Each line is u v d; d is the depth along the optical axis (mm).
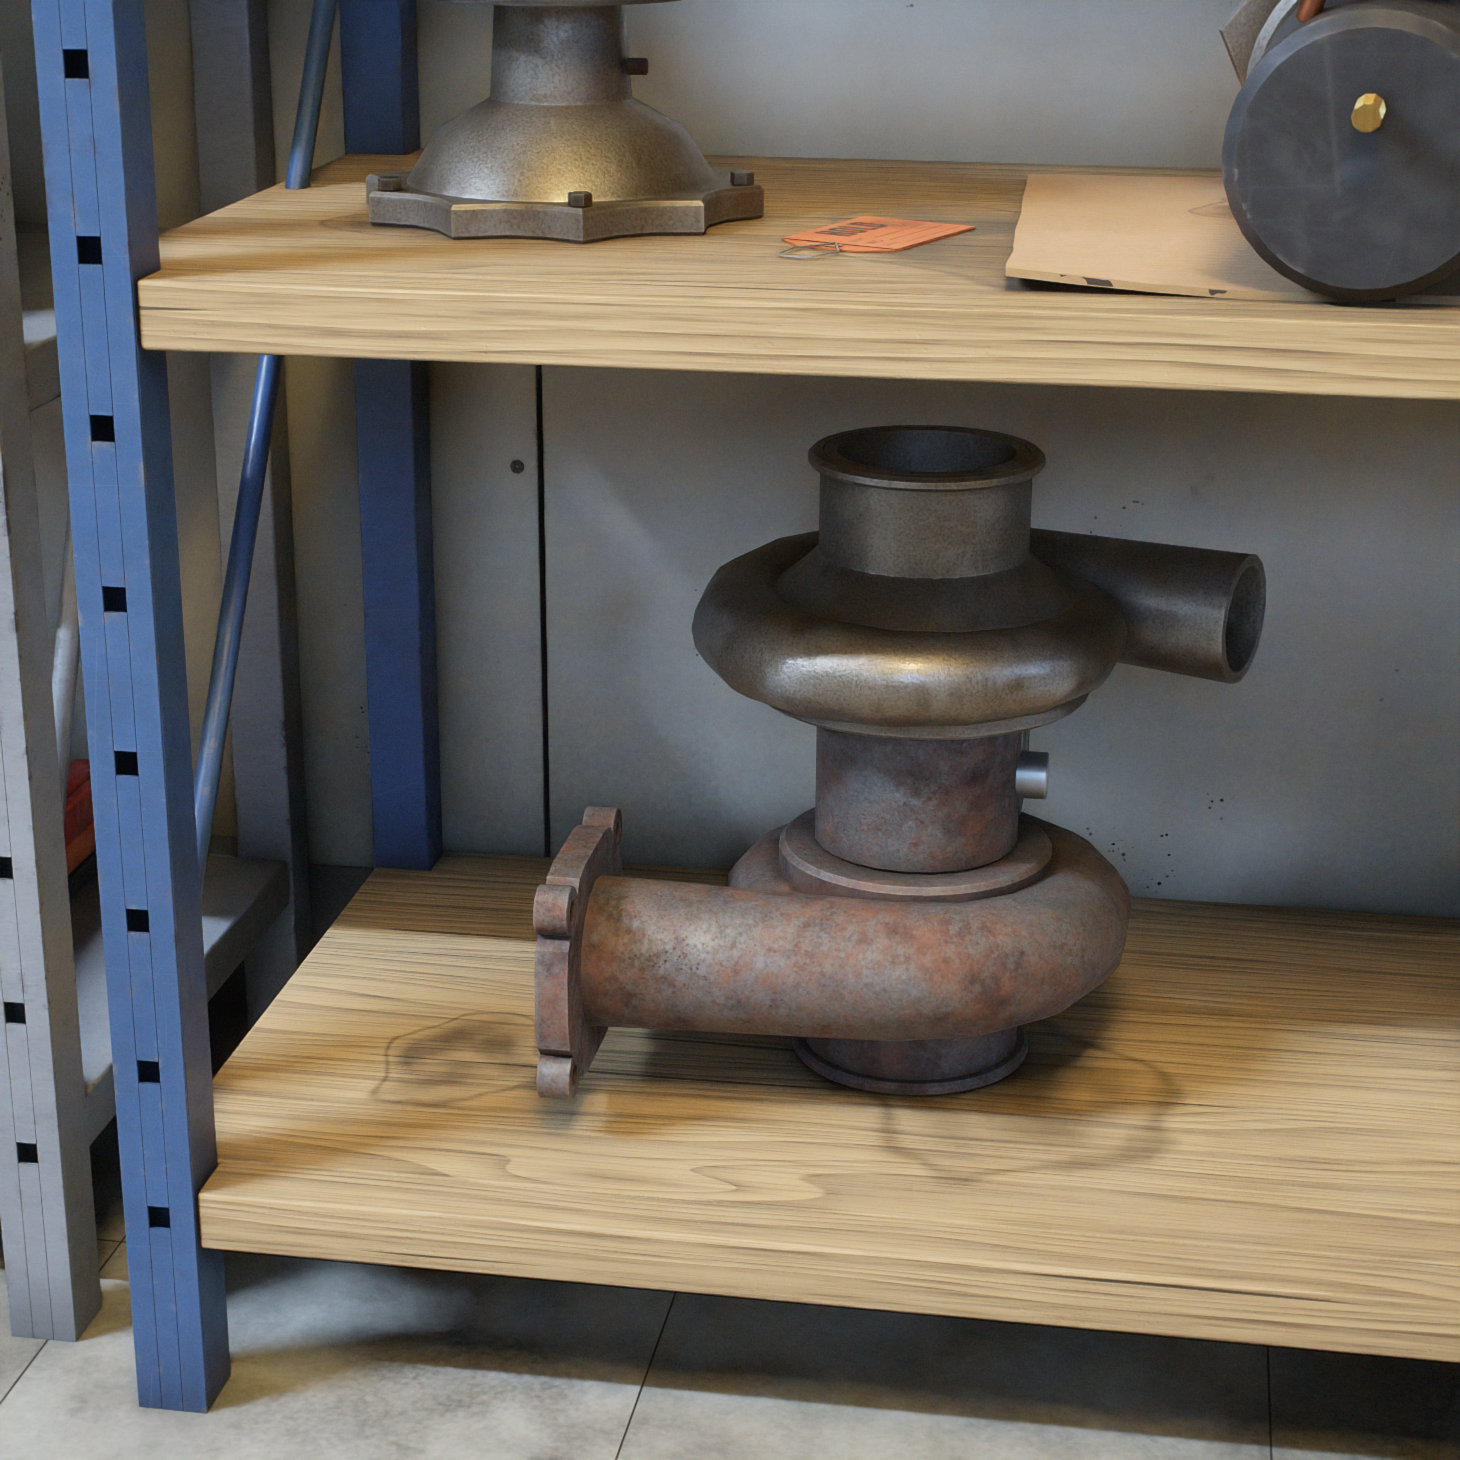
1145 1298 1228
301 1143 1340
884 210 1345
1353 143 1073
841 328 1108
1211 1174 1314
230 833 1737
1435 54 1053
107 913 1250
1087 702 1617
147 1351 1324
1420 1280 1222
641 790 1682
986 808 1360
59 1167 1358
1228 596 1358
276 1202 1287
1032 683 1283
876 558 1313
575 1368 1370
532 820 1700
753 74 1530
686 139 1309
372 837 1722
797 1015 1321
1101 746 1624
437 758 1683
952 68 1512
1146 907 1625
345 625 1678
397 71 1522
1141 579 1381
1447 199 1071
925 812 1349
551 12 1272
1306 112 1074
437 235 1266
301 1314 1416
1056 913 1340
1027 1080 1407
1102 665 1314
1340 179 1080
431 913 1612
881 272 1176
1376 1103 1386
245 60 1534
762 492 1608
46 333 1300
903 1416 1331
